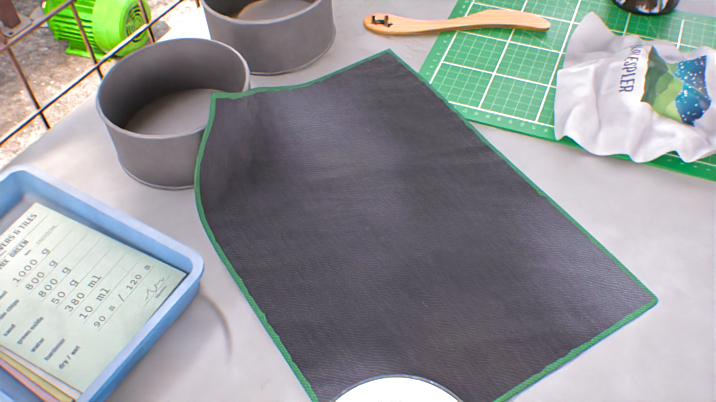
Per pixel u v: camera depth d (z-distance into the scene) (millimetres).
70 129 625
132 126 618
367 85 643
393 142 595
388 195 557
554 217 536
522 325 476
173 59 619
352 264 515
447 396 340
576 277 500
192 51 614
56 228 538
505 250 517
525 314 482
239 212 551
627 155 572
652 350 463
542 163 574
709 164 562
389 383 348
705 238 519
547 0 714
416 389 347
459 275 504
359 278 507
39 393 455
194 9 2229
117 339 474
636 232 525
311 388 454
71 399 450
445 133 598
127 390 461
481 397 445
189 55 618
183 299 485
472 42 675
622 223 531
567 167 570
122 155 567
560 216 536
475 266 509
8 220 557
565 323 476
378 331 475
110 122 539
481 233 527
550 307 485
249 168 580
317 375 459
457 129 600
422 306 489
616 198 547
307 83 646
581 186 557
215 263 524
